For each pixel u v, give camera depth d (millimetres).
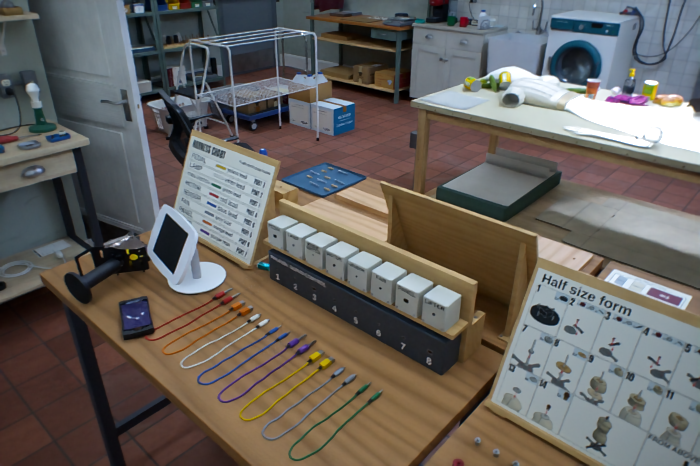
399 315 1270
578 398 1037
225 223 1688
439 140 5271
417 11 6495
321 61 7816
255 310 1441
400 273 1254
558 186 3802
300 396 1172
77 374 2425
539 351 1085
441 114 3223
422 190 3546
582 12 5029
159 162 4717
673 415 941
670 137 2684
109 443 1910
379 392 1175
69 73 2867
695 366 924
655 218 3352
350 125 5502
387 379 1218
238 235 1649
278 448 1052
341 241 1386
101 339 2637
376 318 1312
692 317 930
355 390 1188
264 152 1965
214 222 1721
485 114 3032
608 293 1012
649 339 968
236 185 1664
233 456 1063
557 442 1046
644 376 970
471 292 1174
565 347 1055
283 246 1474
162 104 5539
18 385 2365
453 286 1202
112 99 2756
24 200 2820
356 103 6439
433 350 1216
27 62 2625
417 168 3476
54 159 2462
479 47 5605
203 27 7127
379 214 1939
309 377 1219
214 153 1735
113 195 3110
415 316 1217
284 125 5668
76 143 2478
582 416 1031
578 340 1041
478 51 5628
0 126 2628
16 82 2601
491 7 5863
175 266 1430
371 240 1331
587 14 4895
